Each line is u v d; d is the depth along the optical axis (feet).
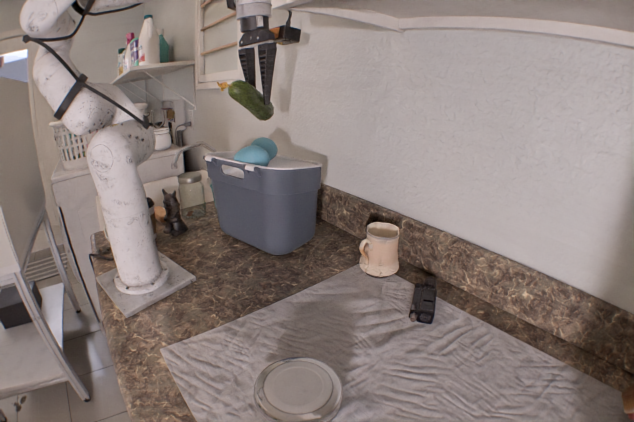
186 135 5.900
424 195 2.100
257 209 2.206
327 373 1.190
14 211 2.813
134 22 7.663
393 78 2.048
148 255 1.847
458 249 1.899
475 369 1.308
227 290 1.978
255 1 1.802
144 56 4.183
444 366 1.358
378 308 1.816
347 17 1.538
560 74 1.171
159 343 1.494
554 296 1.393
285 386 1.122
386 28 1.776
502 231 1.680
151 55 4.230
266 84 2.047
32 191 3.801
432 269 2.100
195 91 5.049
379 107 2.216
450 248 1.948
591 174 1.168
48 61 1.309
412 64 1.895
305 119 2.916
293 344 1.557
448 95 1.760
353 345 1.545
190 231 2.739
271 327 1.674
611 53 0.909
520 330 1.509
